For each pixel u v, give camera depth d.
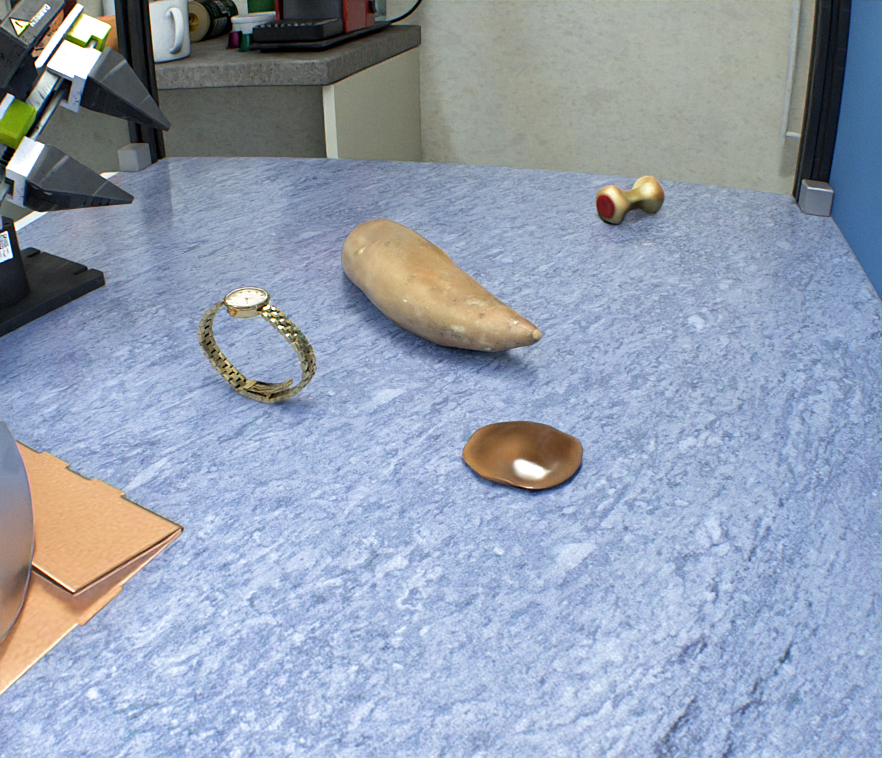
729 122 1.309
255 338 0.477
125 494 0.348
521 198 0.703
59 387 0.429
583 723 0.246
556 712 0.251
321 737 0.242
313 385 0.429
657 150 1.372
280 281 0.549
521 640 0.278
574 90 1.351
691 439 0.384
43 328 0.495
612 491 0.351
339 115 1.055
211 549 0.318
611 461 0.370
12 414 0.404
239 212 0.682
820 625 0.277
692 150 1.354
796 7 1.099
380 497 0.348
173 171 0.812
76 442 0.382
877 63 0.535
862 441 0.380
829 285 0.548
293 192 0.727
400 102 1.302
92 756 0.228
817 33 0.626
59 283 0.537
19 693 0.246
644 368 0.443
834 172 0.674
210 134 1.569
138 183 0.781
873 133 0.552
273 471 0.364
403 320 0.456
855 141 0.604
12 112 0.364
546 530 0.329
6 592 0.264
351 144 1.116
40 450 0.376
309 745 0.239
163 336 0.481
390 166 0.796
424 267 0.449
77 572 0.285
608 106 1.352
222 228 0.647
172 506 0.341
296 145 1.539
